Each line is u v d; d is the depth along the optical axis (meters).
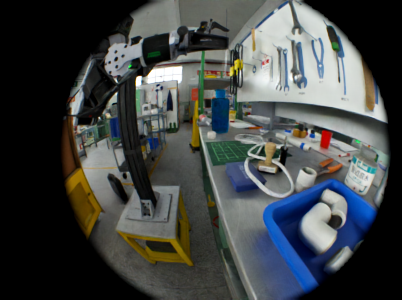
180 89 6.048
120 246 0.474
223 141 0.445
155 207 0.491
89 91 0.102
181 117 6.212
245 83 0.889
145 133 1.774
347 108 0.208
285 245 0.068
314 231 0.075
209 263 0.568
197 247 0.689
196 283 0.402
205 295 0.319
